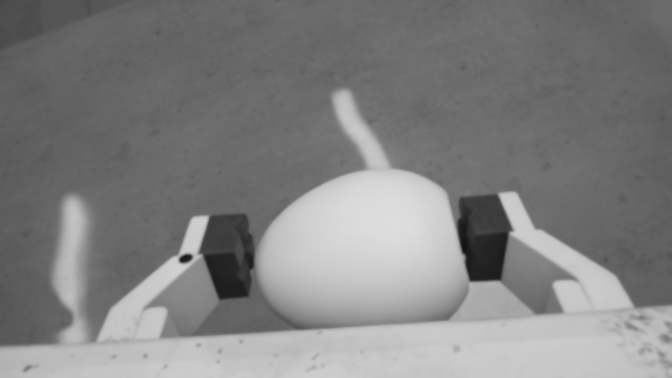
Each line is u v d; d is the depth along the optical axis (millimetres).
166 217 506
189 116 554
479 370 79
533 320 86
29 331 474
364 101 533
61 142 563
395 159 500
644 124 481
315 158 512
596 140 481
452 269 115
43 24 909
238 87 562
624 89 499
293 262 120
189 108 559
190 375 84
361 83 543
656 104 488
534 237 114
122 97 578
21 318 481
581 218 451
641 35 523
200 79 574
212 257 122
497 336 84
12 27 918
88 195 529
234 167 520
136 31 619
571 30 537
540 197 464
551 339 82
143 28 619
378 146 508
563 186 466
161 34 611
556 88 510
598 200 456
